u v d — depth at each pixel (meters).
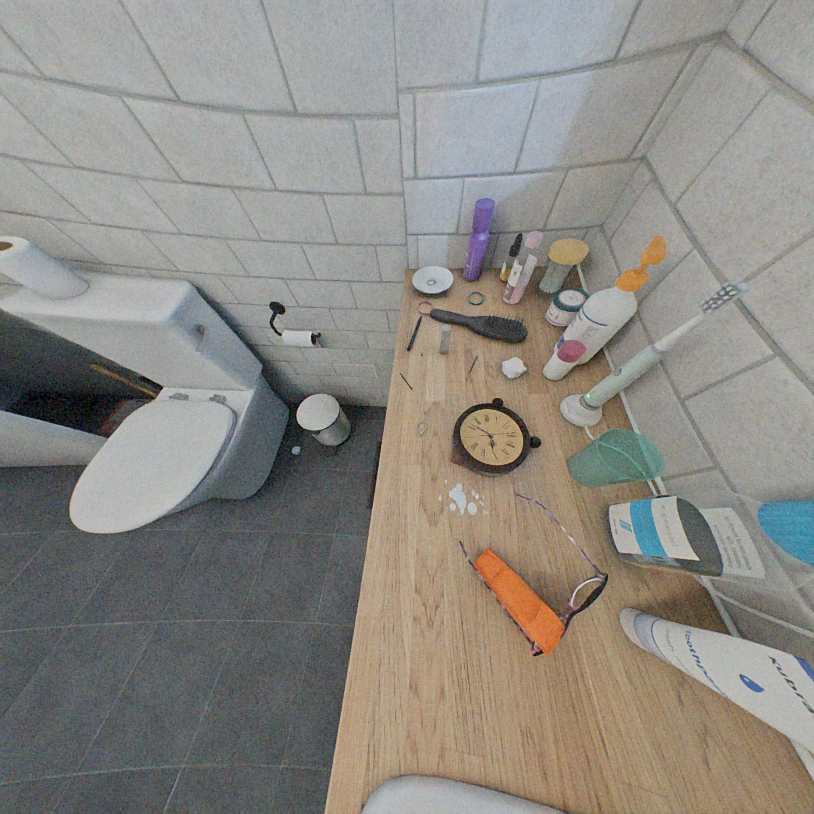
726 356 0.355
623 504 0.374
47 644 1.101
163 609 1.113
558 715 0.319
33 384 1.562
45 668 1.072
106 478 0.895
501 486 0.432
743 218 0.360
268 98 0.497
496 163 0.534
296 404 1.536
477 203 0.556
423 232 0.644
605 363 0.541
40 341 1.204
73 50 0.503
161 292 0.798
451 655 0.341
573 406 0.474
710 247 0.388
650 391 0.450
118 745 0.971
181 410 1.005
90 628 1.109
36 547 1.256
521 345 0.575
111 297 0.788
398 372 0.555
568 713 0.320
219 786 0.912
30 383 1.554
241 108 0.512
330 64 0.459
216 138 0.549
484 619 0.355
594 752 0.309
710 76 0.437
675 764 0.308
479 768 0.305
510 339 0.567
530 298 0.644
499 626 0.351
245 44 0.459
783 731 0.239
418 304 0.648
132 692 1.018
